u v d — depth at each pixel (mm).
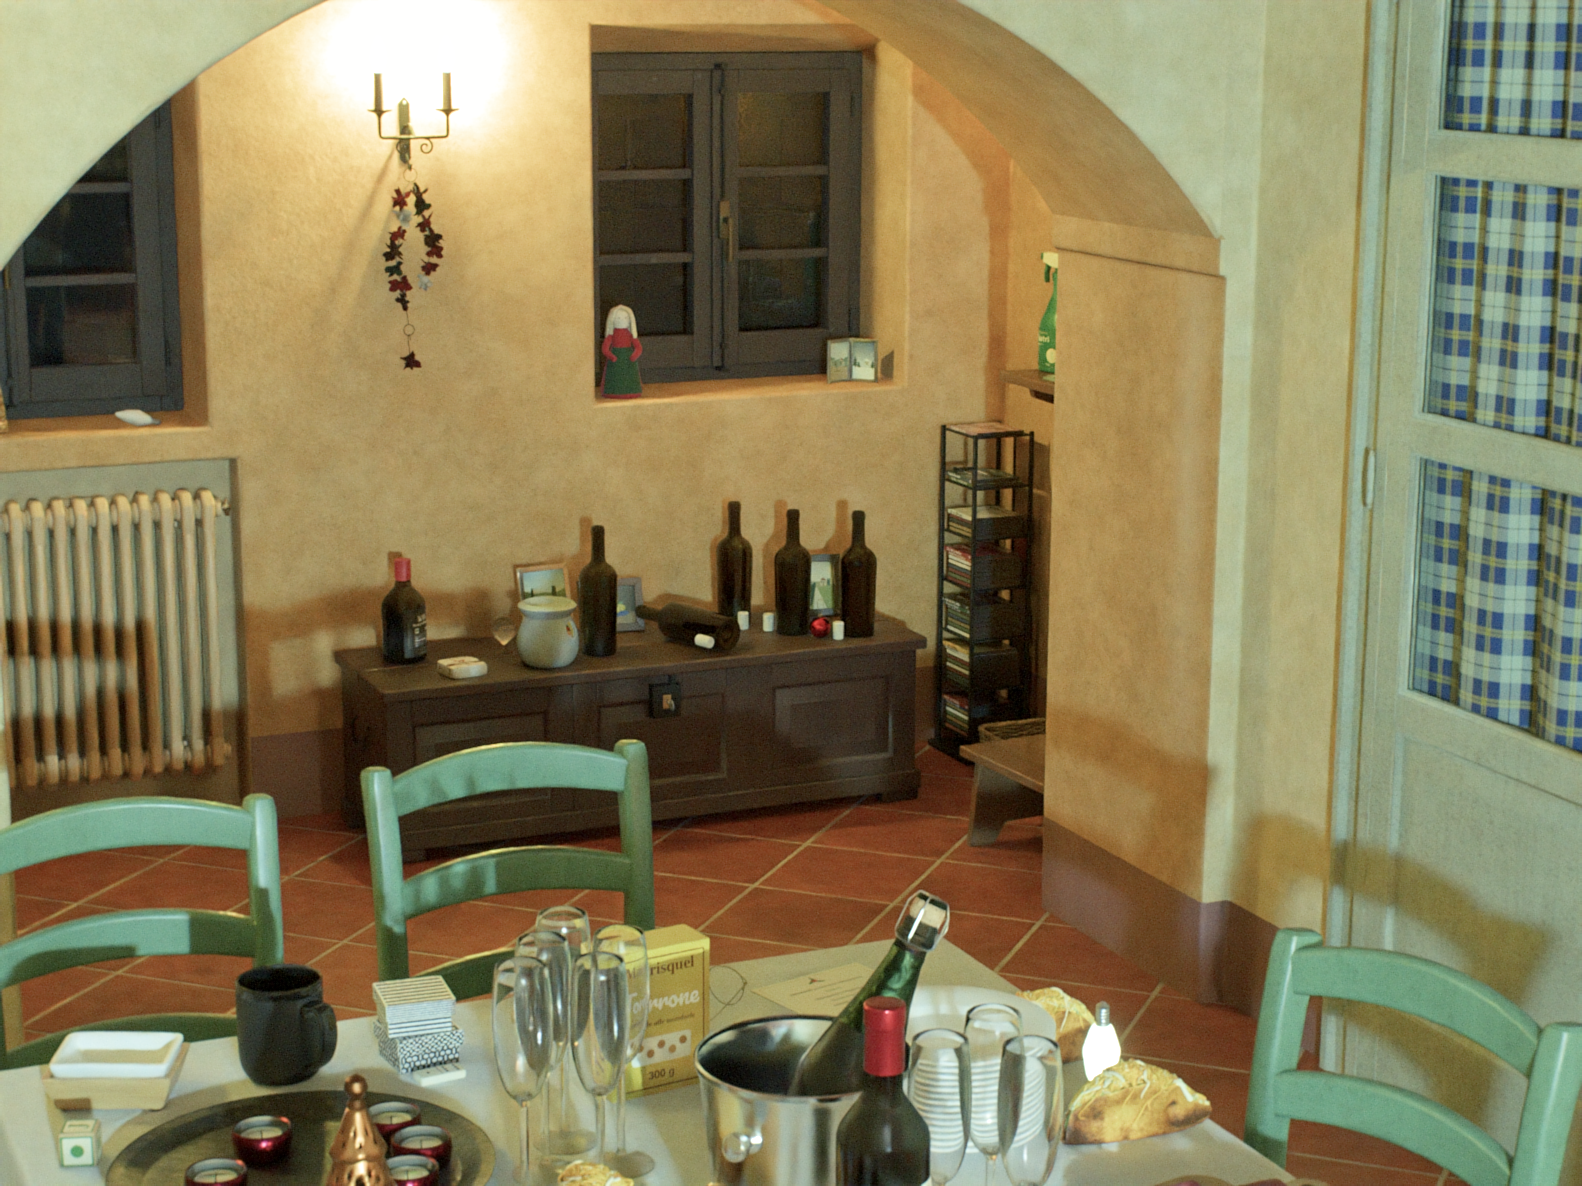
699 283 6538
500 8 5967
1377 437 4423
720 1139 2257
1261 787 4876
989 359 6632
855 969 3022
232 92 5770
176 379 6093
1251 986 4962
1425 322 4299
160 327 6040
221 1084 2699
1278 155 4664
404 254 5990
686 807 6046
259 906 3263
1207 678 4908
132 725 5931
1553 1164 2573
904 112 6435
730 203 6529
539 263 6120
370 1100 2630
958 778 6467
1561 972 4119
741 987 2874
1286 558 4743
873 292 6670
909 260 6493
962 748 5920
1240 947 4985
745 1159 2240
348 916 5487
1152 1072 2557
